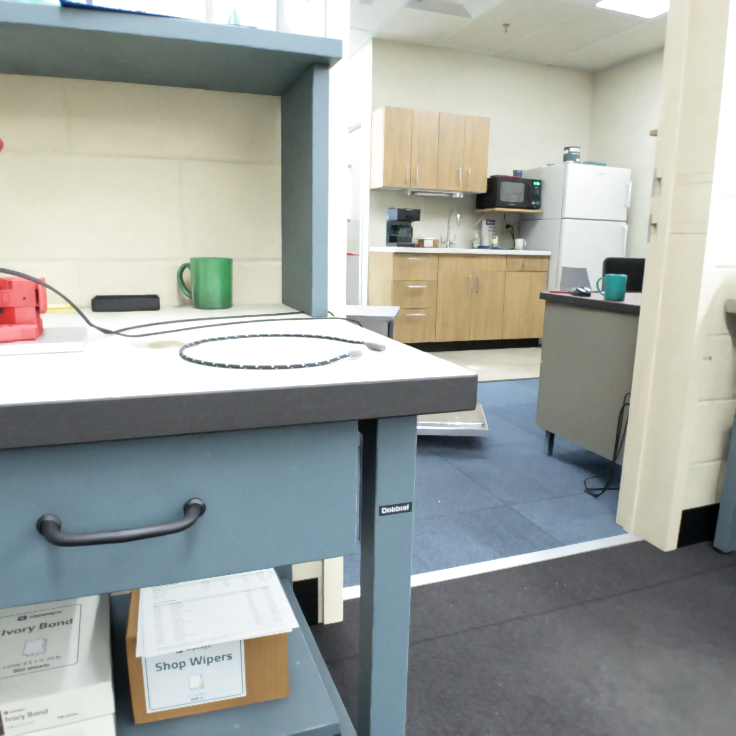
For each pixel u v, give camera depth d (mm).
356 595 1613
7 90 1045
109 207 1144
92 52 919
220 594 952
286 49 915
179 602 927
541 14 4498
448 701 1238
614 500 2264
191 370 605
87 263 1150
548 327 2639
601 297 2431
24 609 972
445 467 2580
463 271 5251
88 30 820
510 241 5993
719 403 1841
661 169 1803
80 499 534
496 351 5482
